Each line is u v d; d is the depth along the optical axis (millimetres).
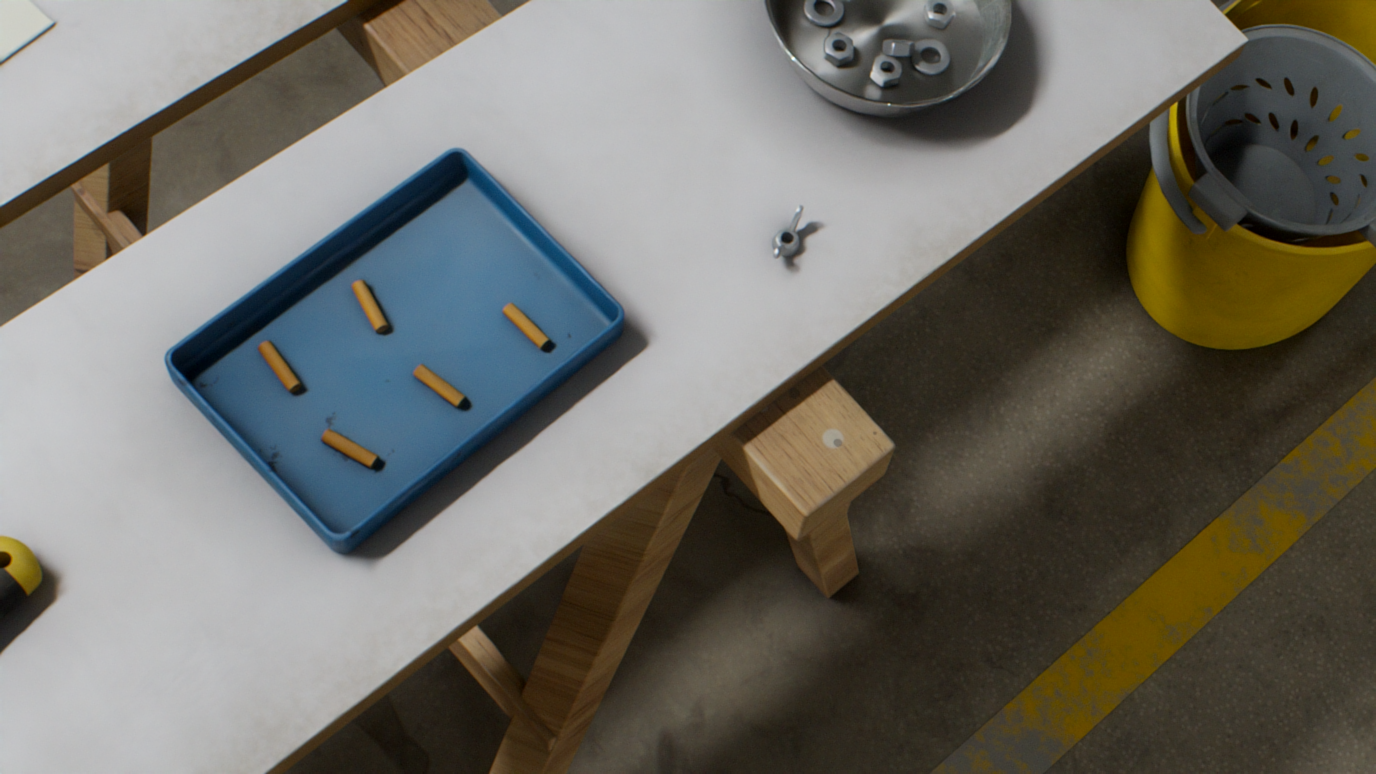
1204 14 1317
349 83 1920
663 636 1818
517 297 1108
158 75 1097
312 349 1064
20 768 952
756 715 1817
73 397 1022
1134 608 1960
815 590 1875
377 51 1175
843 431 1162
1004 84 1253
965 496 1952
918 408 1970
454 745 1730
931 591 1907
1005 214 1220
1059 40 1277
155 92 1093
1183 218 1841
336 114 1905
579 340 1110
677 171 1168
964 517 1944
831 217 1186
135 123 1084
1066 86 1266
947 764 1851
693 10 1209
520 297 1109
